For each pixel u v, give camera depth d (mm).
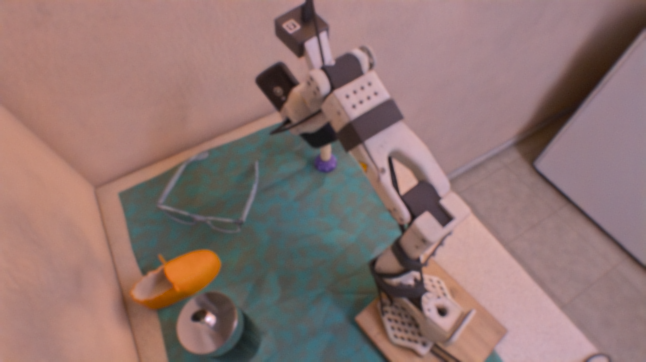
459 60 961
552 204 1621
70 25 433
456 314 419
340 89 291
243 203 603
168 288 483
